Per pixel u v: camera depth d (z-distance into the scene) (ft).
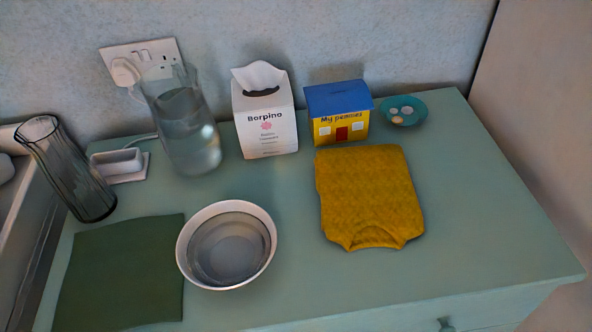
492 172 2.341
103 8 2.252
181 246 1.961
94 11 2.258
